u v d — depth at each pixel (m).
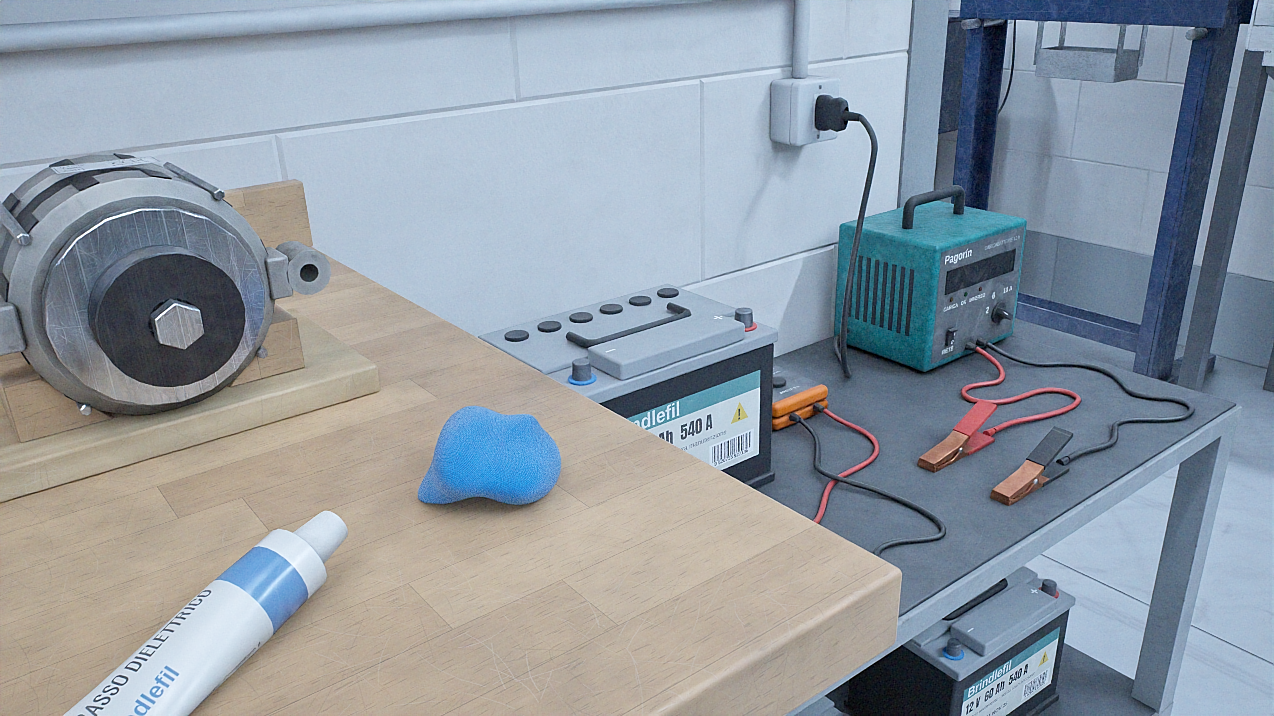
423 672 0.364
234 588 0.369
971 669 1.184
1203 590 1.862
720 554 0.430
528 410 0.569
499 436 0.470
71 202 0.481
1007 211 3.303
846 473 1.048
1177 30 2.738
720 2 1.140
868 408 1.202
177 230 0.498
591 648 0.374
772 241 1.311
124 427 0.522
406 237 0.982
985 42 2.785
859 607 0.402
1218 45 2.272
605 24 1.053
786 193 1.300
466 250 1.028
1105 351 2.939
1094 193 3.049
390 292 0.775
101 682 0.349
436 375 0.620
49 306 0.472
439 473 0.445
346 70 0.898
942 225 1.300
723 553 0.430
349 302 0.755
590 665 0.365
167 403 0.520
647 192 1.155
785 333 1.382
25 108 0.755
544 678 0.359
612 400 0.876
